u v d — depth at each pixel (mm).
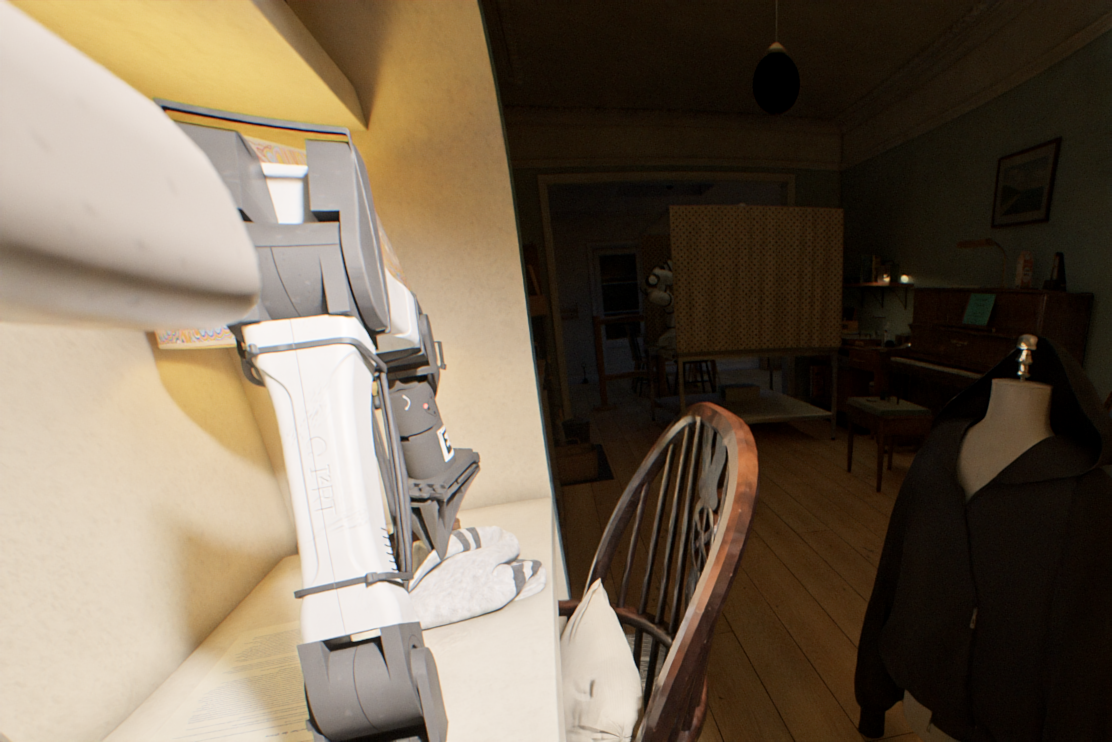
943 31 3355
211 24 530
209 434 756
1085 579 951
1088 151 2826
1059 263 3066
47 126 66
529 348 967
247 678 611
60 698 489
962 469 1077
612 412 6720
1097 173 2807
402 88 732
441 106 751
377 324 346
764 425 5698
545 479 1098
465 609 689
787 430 5476
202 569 711
